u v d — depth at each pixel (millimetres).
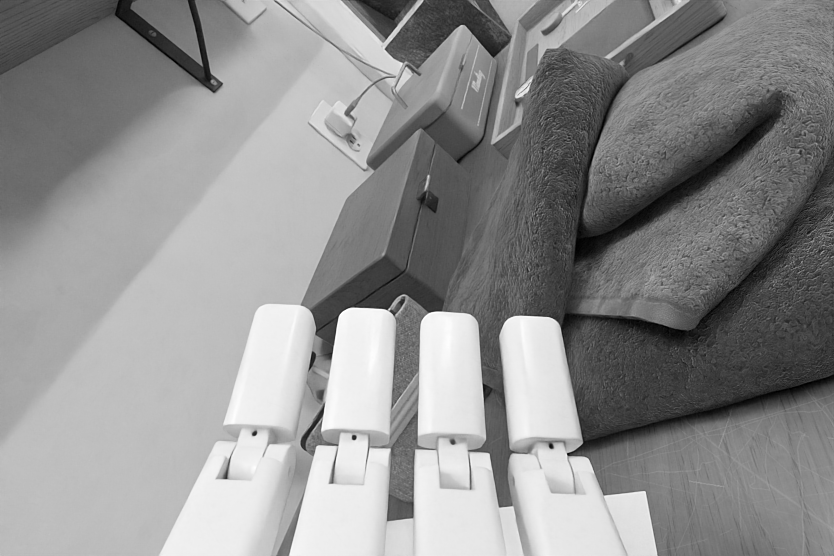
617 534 72
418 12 1152
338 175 657
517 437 88
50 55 439
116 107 464
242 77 605
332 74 750
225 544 67
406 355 264
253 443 85
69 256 380
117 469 344
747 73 163
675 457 185
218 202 501
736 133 164
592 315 213
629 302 186
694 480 175
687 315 166
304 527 70
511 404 93
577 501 76
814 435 155
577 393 211
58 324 356
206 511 71
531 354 96
